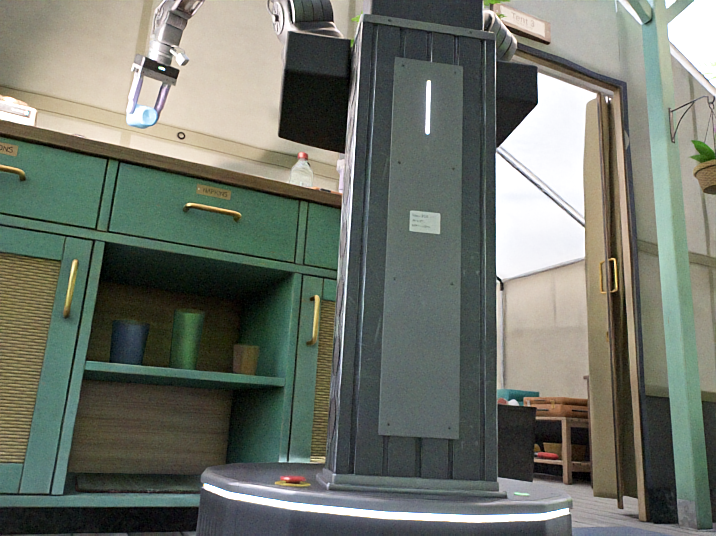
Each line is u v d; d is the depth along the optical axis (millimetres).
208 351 1672
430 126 933
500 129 1179
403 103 936
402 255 875
